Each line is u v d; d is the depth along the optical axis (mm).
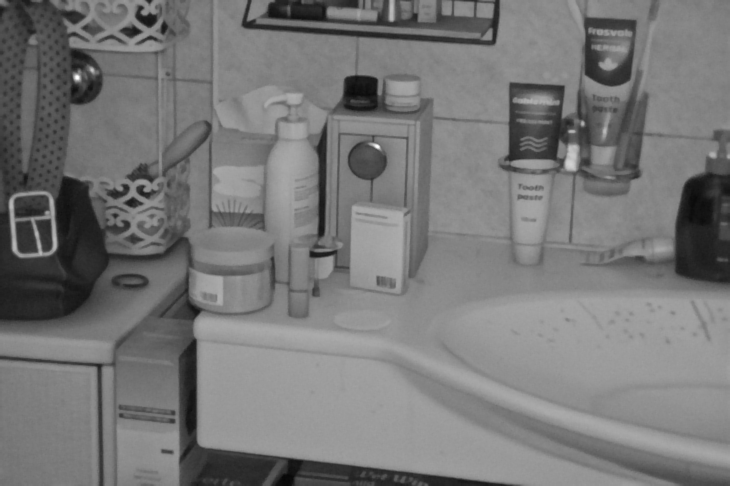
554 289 1825
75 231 1864
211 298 1716
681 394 1810
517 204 1882
